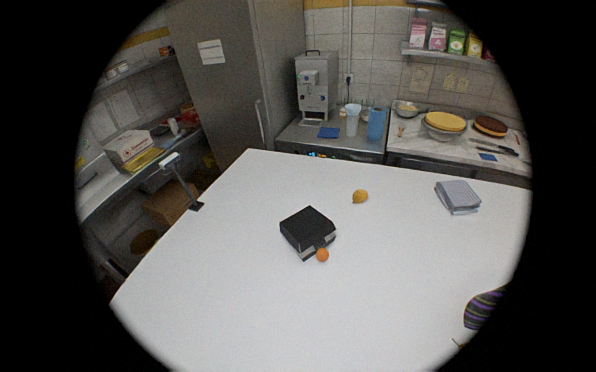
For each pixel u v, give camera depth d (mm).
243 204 994
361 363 486
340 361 496
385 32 1399
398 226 823
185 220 939
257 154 1345
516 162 1052
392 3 1249
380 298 617
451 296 588
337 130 1471
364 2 1313
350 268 706
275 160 1272
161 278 714
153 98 1835
